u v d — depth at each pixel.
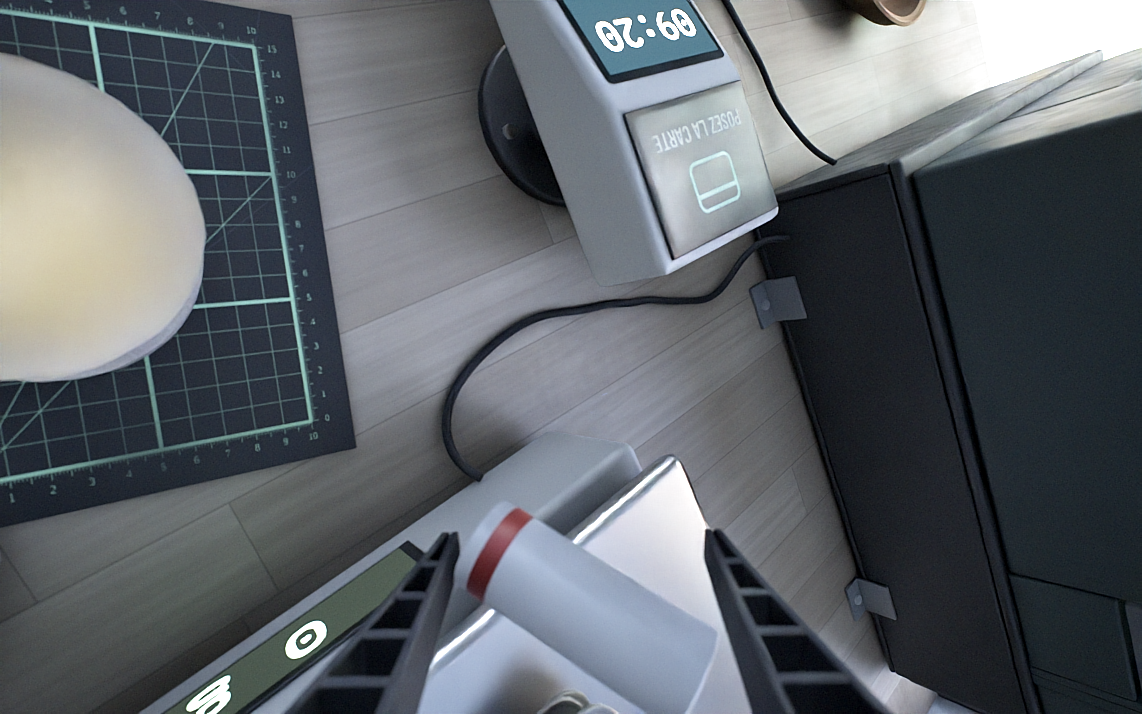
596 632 0.120
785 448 0.413
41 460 0.189
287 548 0.231
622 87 0.225
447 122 0.276
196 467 0.213
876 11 0.449
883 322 0.351
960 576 0.385
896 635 0.450
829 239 0.355
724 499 0.376
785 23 0.430
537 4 0.225
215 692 0.180
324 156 0.244
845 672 0.094
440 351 0.270
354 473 0.247
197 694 0.183
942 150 0.334
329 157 0.245
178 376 0.211
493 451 0.284
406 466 0.259
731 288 0.386
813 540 0.428
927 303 0.326
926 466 0.370
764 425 0.401
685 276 0.362
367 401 0.251
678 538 0.217
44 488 0.189
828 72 0.460
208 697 0.179
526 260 0.298
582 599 0.122
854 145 0.478
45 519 0.191
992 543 0.358
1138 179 0.244
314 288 0.238
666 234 0.231
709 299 0.368
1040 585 0.351
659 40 0.243
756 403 0.397
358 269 0.250
